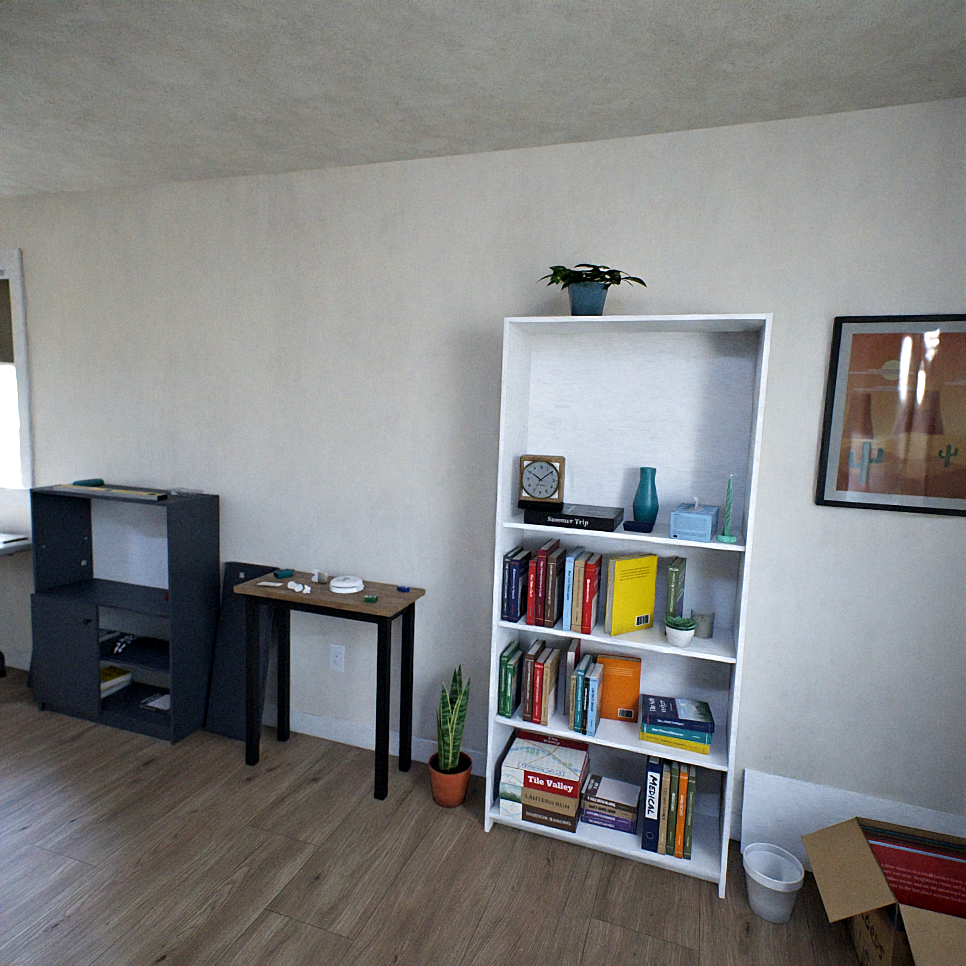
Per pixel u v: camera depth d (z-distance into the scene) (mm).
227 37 1676
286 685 2777
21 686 3257
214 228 2776
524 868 2093
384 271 2526
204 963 1717
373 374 2588
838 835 1861
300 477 2757
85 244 3027
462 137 2221
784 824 2176
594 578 2077
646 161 2160
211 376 2862
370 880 2018
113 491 2745
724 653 1972
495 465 2450
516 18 1541
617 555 2300
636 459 2243
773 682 2189
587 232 2248
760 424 1830
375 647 2714
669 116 2015
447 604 2579
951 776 2042
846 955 1822
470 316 2424
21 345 3211
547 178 2276
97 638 2821
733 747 1946
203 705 2900
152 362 2966
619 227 2210
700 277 2139
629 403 2232
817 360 2047
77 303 3082
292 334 2698
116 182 2865
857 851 1772
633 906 1955
